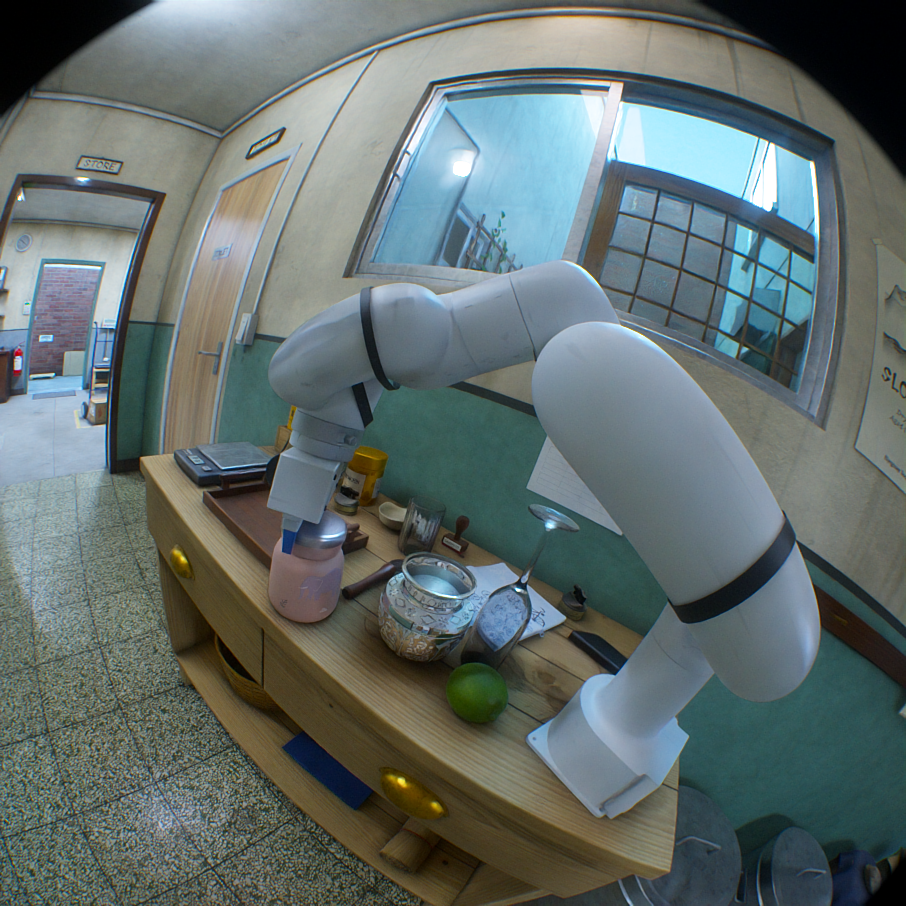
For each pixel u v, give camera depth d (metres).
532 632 0.488
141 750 0.656
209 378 1.317
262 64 0.527
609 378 0.132
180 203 1.307
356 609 0.455
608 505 0.155
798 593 0.107
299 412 0.324
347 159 0.729
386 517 0.669
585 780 0.259
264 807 0.690
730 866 0.259
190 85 0.525
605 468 0.145
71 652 0.775
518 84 0.425
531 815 0.239
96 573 1.148
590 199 0.486
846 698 0.312
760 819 0.409
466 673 0.331
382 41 0.467
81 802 0.397
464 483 0.753
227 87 0.646
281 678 0.428
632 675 0.267
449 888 0.510
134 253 1.353
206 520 0.516
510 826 0.269
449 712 0.341
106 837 0.362
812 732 0.361
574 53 0.280
